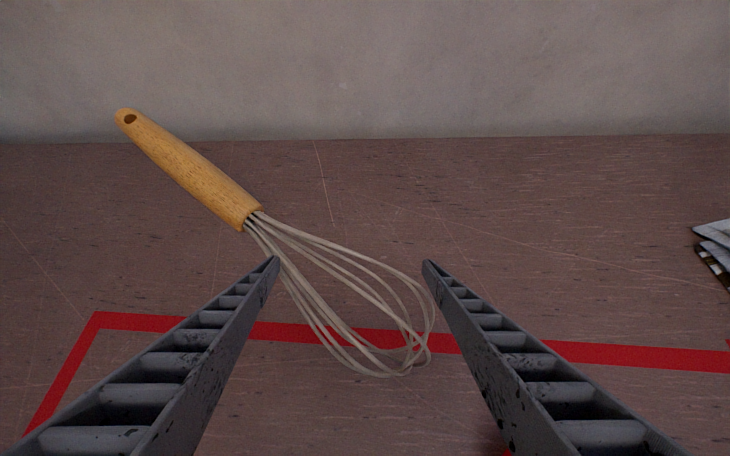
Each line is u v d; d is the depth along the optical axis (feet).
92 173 1.573
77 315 1.113
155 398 0.232
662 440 0.207
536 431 0.227
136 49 1.381
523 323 0.963
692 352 0.876
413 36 1.262
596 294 0.996
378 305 0.476
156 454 0.196
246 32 1.289
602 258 1.066
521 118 1.567
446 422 0.831
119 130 1.806
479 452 0.788
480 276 1.066
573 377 0.272
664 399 0.819
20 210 1.460
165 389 0.230
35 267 1.256
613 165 1.304
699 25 1.166
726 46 1.223
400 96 1.502
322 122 1.665
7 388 0.984
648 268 1.031
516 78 1.388
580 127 1.591
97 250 1.279
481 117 1.576
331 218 1.270
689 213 1.139
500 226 1.177
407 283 0.564
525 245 1.121
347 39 1.289
